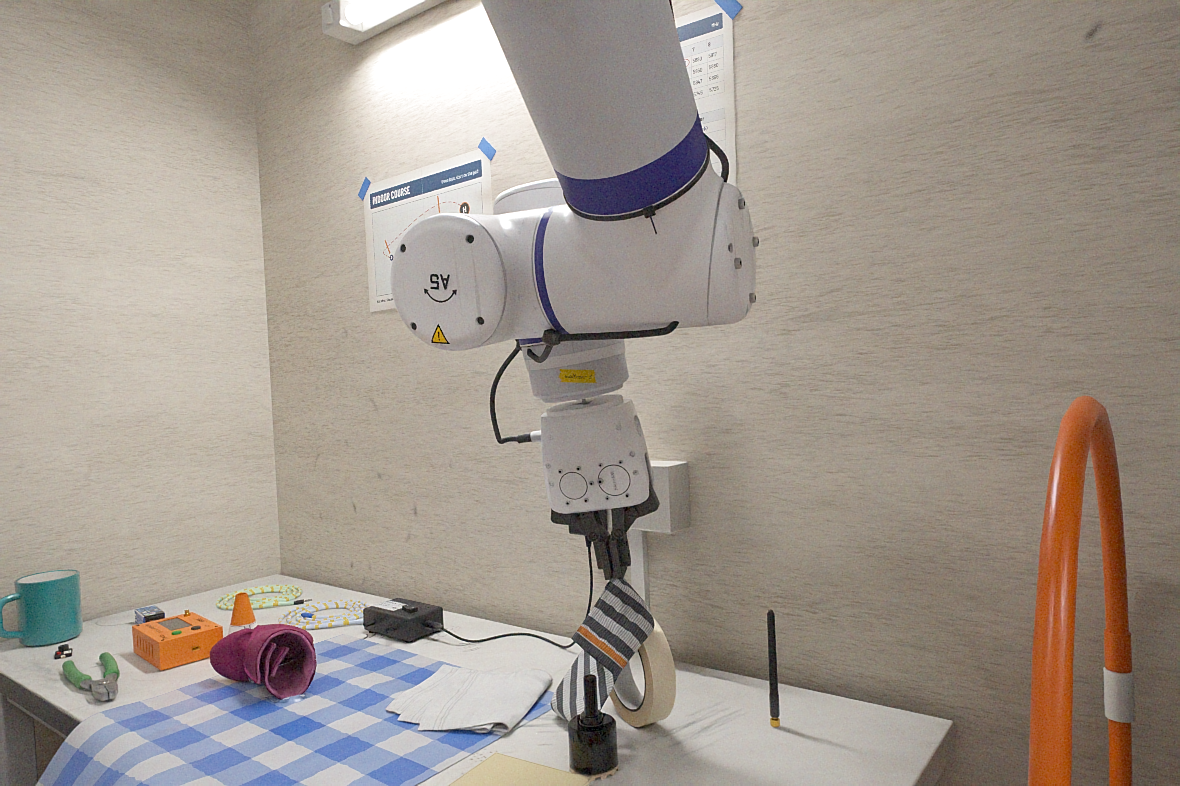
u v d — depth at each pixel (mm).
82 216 1250
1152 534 662
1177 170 640
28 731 1108
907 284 775
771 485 874
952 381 753
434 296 556
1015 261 715
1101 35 667
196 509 1383
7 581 1159
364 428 1326
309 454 1431
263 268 1495
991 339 731
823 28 814
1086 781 699
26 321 1186
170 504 1348
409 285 563
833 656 839
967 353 744
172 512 1351
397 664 965
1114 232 668
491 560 1153
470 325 549
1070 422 430
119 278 1292
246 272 1468
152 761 730
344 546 1377
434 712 797
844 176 808
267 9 1449
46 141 1212
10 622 1161
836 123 810
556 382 704
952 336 751
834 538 832
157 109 1346
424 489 1238
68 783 760
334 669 951
